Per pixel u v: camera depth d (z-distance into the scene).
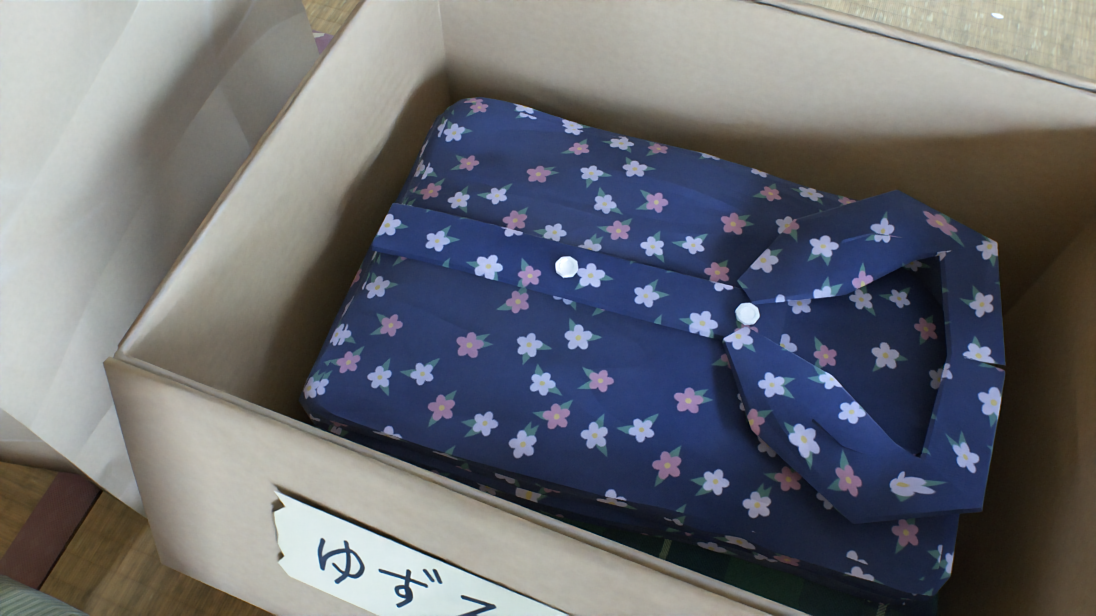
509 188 0.390
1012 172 0.390
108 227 0.383
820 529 0.316
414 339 0.354
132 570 0.475
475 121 0.412
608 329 0.355
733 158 0.450
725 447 0.329
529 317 0.358
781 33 0.375
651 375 0.344
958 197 0.415
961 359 0.332
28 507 0.492
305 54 0.503
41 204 0.345
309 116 0.351
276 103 0.484
